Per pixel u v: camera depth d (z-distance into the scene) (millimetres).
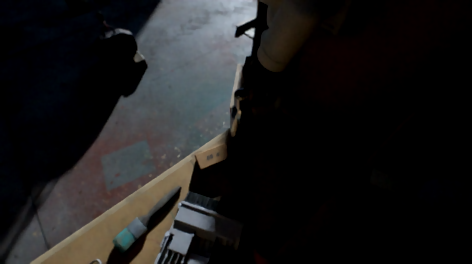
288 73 1201
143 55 2369
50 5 2961
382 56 503
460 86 290
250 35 2555
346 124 701
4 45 2475
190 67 2260
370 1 461
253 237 591
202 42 2494
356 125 672
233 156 726
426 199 199
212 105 1976
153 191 662
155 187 669
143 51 2407
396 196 207
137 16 2802
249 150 738
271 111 831
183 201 602
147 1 3012
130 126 1850
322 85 690
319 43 614
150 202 643
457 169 222
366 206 204
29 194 1531
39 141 1771
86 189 1550
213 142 757
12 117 1907
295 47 377
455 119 260
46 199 1512
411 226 192
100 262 529
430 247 183
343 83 625
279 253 184
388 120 579
